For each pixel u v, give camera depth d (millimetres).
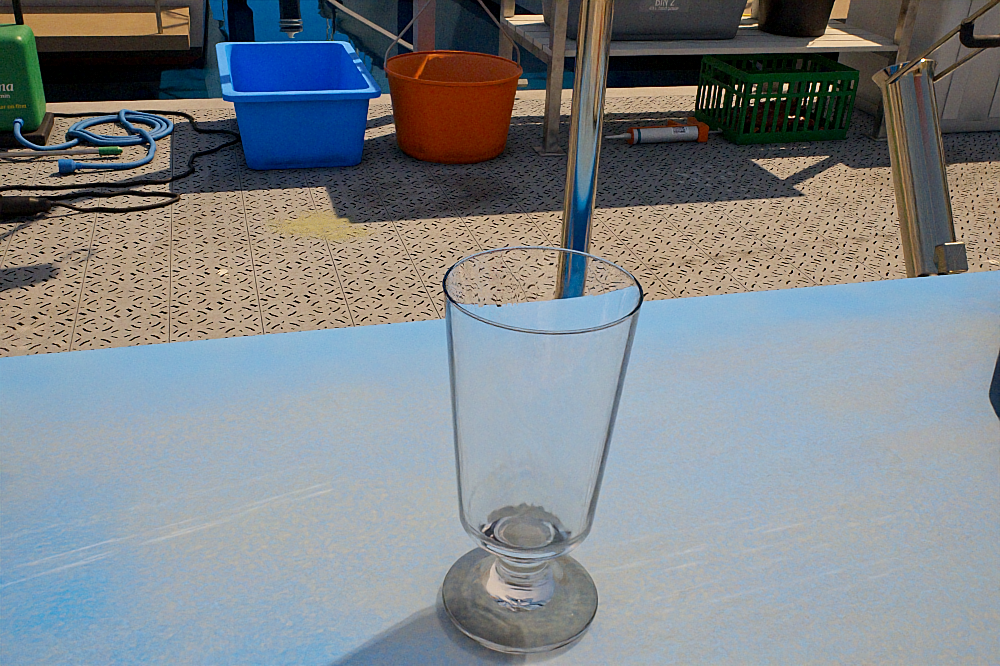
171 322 1869
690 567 454
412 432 542
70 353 605
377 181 2624
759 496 504
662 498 499
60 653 392
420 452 525
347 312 1938
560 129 3136
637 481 511
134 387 570
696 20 2947
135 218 2319
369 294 2014
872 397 598
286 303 1961
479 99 2680
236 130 2972
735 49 2914
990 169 2964
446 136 2726
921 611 435
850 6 3521
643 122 3253
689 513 489
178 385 574
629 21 2892
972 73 3214
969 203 2681
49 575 430
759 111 3132
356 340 632
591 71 733
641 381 602
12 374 577
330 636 406
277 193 2510
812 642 415
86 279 2017
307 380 586
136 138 2816
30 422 533
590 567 451
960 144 3190
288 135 2618
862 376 620
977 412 587
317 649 400
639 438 546
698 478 516
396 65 2875
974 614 434
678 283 2130
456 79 2996
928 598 442
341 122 2636
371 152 2846
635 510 489
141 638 401
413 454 523
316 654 397
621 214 2487
